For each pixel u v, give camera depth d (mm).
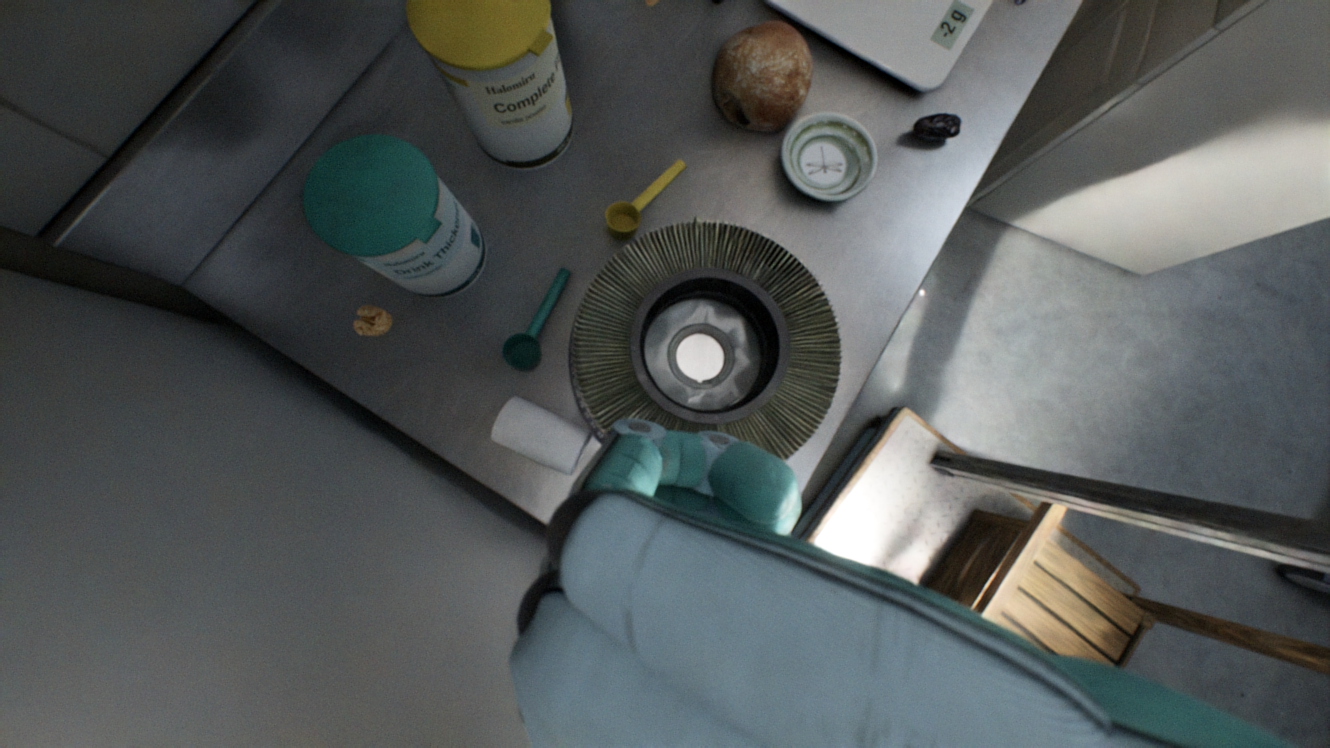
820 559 54
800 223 440
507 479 395
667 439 105
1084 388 1358
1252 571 1294
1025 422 1337
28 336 242
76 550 149
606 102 452
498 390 407
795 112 430
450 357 410
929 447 1143
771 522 105
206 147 369
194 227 394
